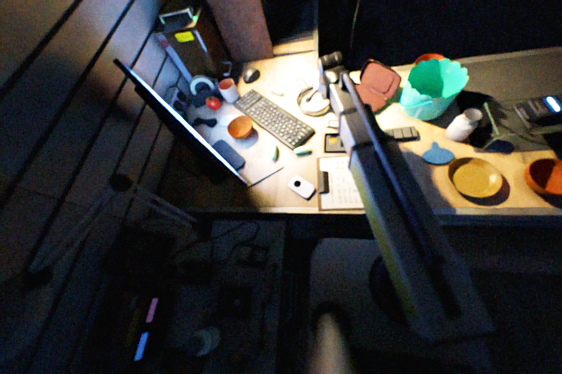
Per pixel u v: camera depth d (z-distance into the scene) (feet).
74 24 2.028
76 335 2.010
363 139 1.531
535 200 2.037
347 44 7.011
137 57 2.740
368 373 1.270
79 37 2.067
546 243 2.607
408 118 2.686
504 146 2.295
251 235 2.328
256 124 3.164
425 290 1.071
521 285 3.863
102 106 2.271
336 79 1.843
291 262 2.926
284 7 4.312
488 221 2.618
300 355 4.093
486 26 6.543
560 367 3.359
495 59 2.777
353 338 1.459
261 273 2.141
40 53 1.783
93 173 2.175
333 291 1.600
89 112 2.146
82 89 2.087
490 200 2.115
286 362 3.896
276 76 3.514
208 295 2.157
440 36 6.755
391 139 1.450
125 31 2.544
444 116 2.597
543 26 6.115
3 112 1.574
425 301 1.052
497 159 2.263
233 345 1.931
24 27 1.690
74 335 1.994
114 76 2.404
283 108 3.187
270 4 4.446
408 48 6.819
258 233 2.321
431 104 2.367
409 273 1.114
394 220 1.237
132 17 2.639
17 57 1.650
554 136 2.234
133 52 2.646
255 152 2.952
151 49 2.920
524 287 3.843
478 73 2.741
